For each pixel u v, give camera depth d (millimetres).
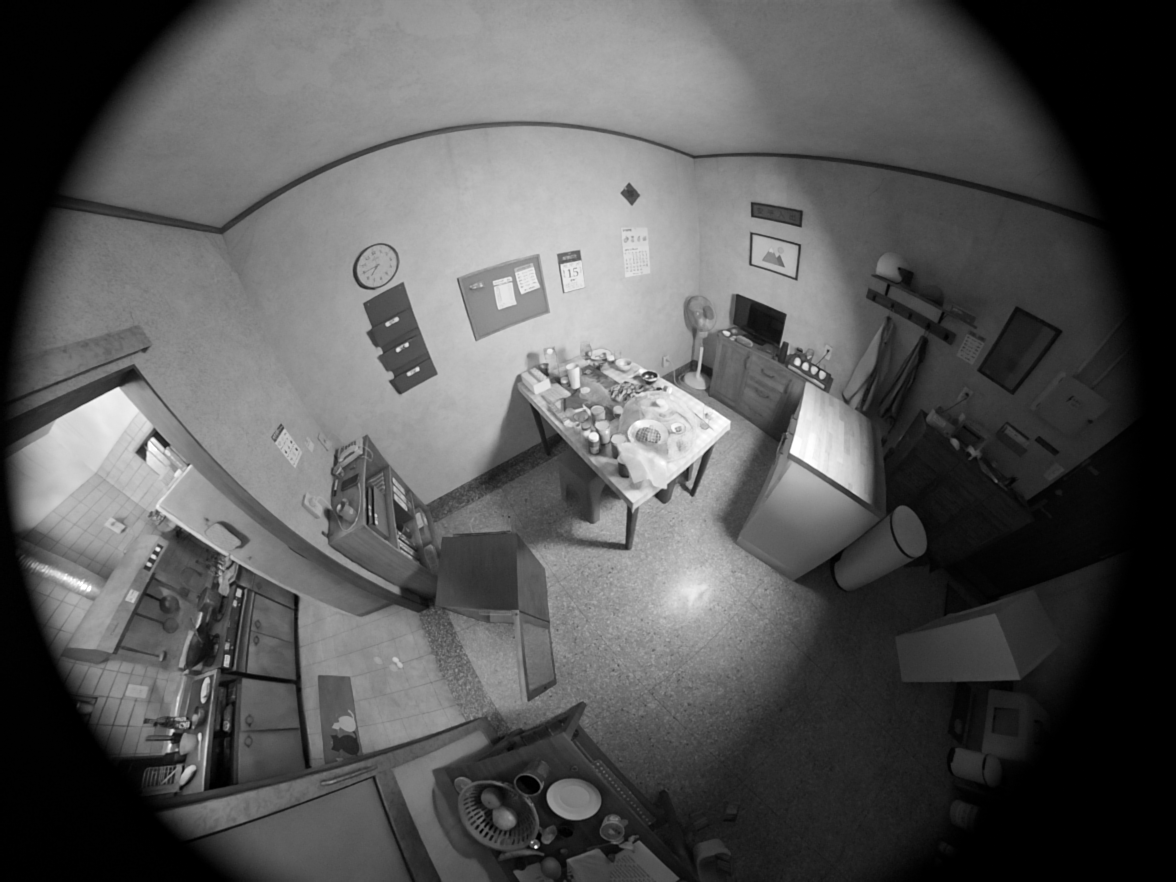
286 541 532
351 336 1020
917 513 671
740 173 1154
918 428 687
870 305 882
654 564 1497
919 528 456
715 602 1204
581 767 299
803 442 893
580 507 1907
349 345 1036
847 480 683
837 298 1130
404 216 837
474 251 1198
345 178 490
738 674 794
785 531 1053
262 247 382
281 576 623
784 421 1850
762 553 1273
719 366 2305
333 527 817
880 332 849
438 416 1642
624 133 1015
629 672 985
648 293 2080
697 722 634
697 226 1899
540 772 260
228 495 302
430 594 1363
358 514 875
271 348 673
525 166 985
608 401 1560
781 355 1645
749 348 1891
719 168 1265
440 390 1559
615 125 889
